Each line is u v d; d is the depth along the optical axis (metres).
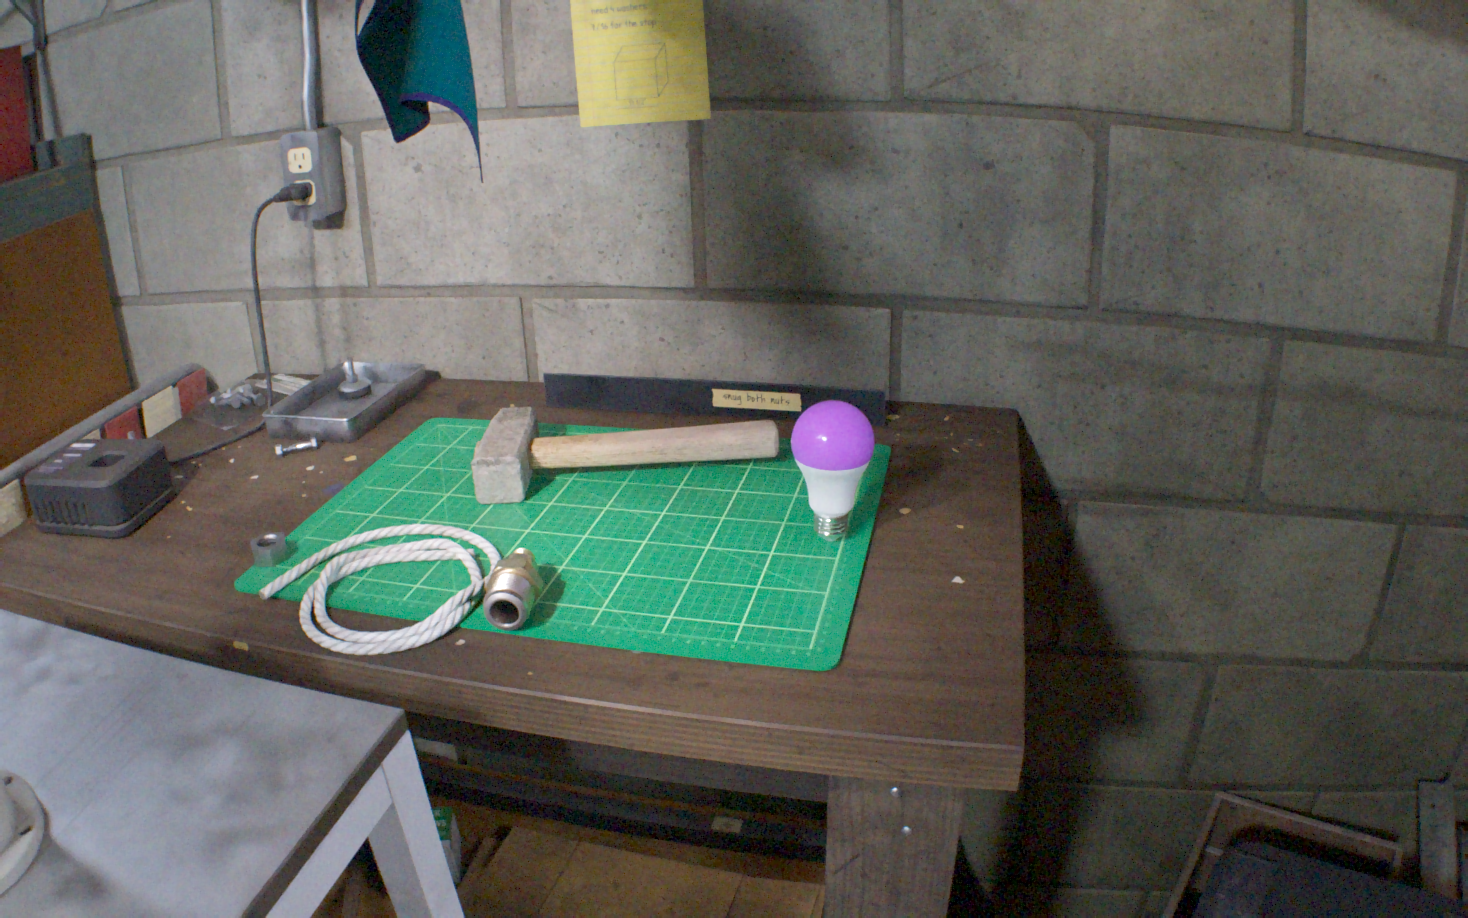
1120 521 1.084
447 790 1.313
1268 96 0.859
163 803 0.492
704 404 1.049
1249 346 0.969
